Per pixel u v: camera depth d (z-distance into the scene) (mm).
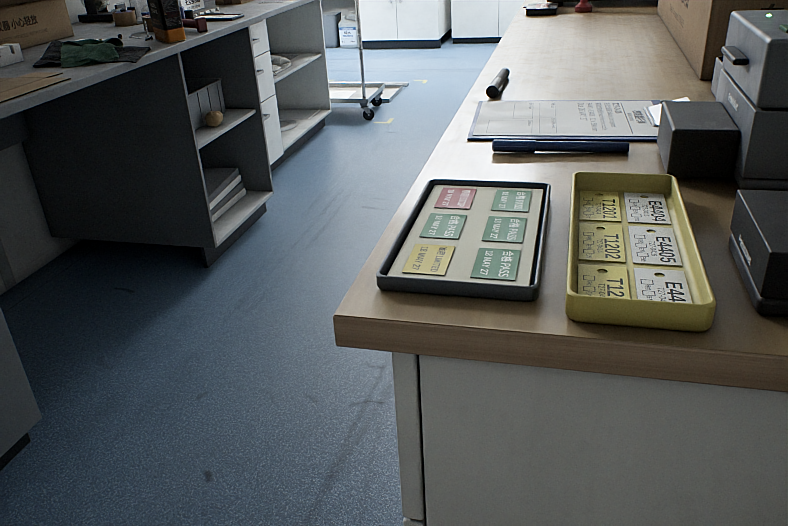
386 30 6426
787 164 548
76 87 1695
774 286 398
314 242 2751
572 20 1470
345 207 3062
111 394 1925
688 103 657
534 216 541
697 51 967
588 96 894
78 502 1568
